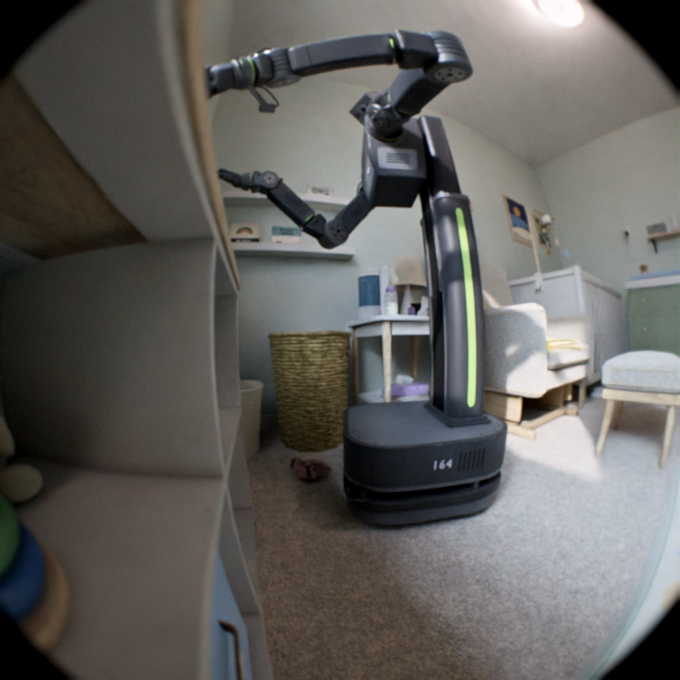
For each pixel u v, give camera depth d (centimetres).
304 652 20.7
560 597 18.7
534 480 63.5
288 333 106.3
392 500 53.3
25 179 6.7
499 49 82.8
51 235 15.8
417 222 169.6
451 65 23.5
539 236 215.2
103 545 9.9
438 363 73.9
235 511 53.8
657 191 79.2
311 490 77.3
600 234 170.9
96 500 14.6
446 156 63.3
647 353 51.9
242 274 137.9
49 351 18.4
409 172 63.4
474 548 42.4
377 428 66.0
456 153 185.4
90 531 10.5
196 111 9.3
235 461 55.9
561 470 63.5
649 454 43.5
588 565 21.9
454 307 63.2
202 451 24.0
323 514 63.8
